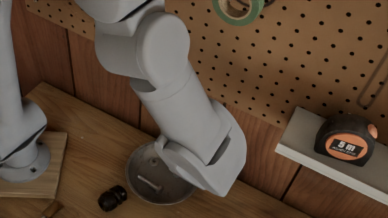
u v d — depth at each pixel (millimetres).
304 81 628
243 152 562
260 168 858
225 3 548
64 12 780
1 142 740
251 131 797
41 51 948
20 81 1083
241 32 623
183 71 429
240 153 555
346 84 597
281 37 596
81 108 986
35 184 834
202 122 476
